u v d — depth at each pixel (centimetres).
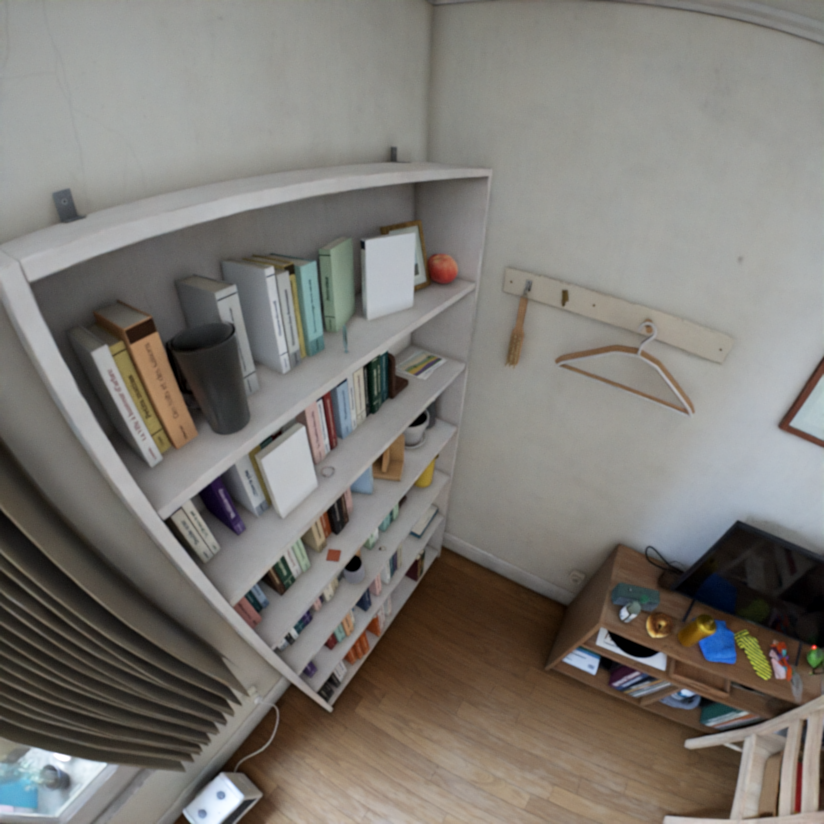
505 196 95.4
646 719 133.5
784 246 64.2
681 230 76.5
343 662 150.3
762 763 81.3
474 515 181.9
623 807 104.9
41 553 37.9
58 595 35.7
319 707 139.6
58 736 35.7
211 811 86.0
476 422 148.2
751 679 91.9
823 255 59.5
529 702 144.4
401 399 106.1
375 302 80.5
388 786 116.1
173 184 46.4
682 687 111.0
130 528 60.3
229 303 49.0
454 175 71.5
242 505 74.8
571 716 138.2
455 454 151.9
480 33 71.7
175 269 50.7
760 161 58.0
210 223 52.6
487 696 147.0
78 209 36.2
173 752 64.7
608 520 138.7
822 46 36.8
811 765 57.3
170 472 45.4
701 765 112.7
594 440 123.6
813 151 50.0
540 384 123.6
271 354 63.1
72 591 40.4
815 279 63.1
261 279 53.6
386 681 151.3
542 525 160.4
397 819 105.9
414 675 154.1
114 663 44.7
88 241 24.0
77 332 38.1
